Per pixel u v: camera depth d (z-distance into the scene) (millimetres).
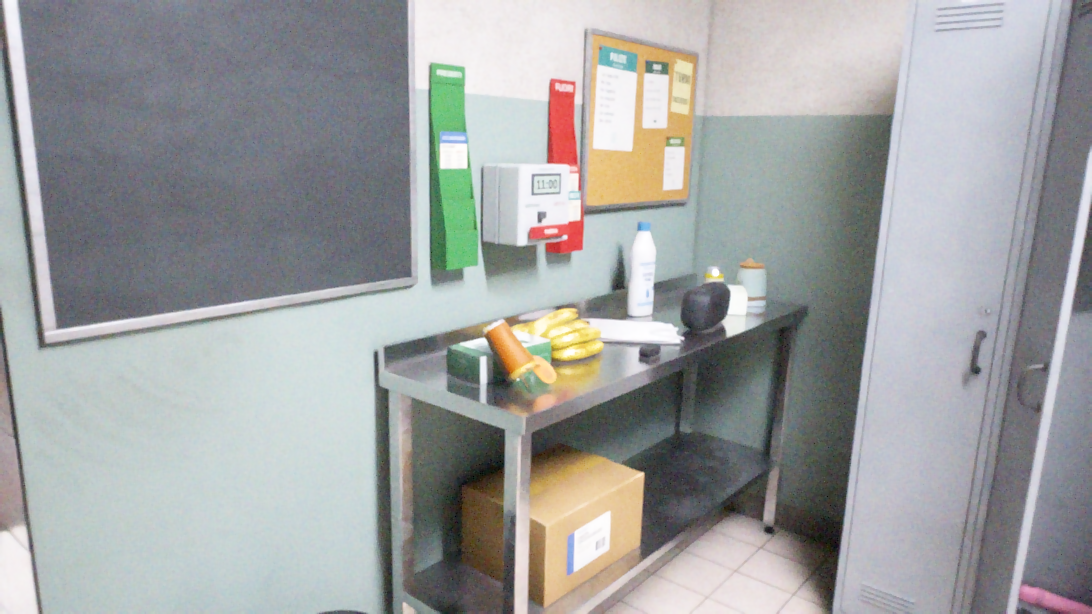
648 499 2347
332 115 1539
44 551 1260
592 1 2150
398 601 1850
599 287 2407
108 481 1323
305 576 1688
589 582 1892
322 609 1740
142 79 1250
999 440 1849
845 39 2399
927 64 1824
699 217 2826
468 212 1834
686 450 2736
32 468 1226
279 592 1640
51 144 1164
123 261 1272
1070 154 1549
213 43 1331
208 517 1482
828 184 2502
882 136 2372
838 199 2488
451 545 2053
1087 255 2062
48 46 1141
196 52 1310
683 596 2355
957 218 1833
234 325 1460
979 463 1884
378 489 1815
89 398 1277
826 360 2596
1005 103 1734
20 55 1111
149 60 1254
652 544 2081
